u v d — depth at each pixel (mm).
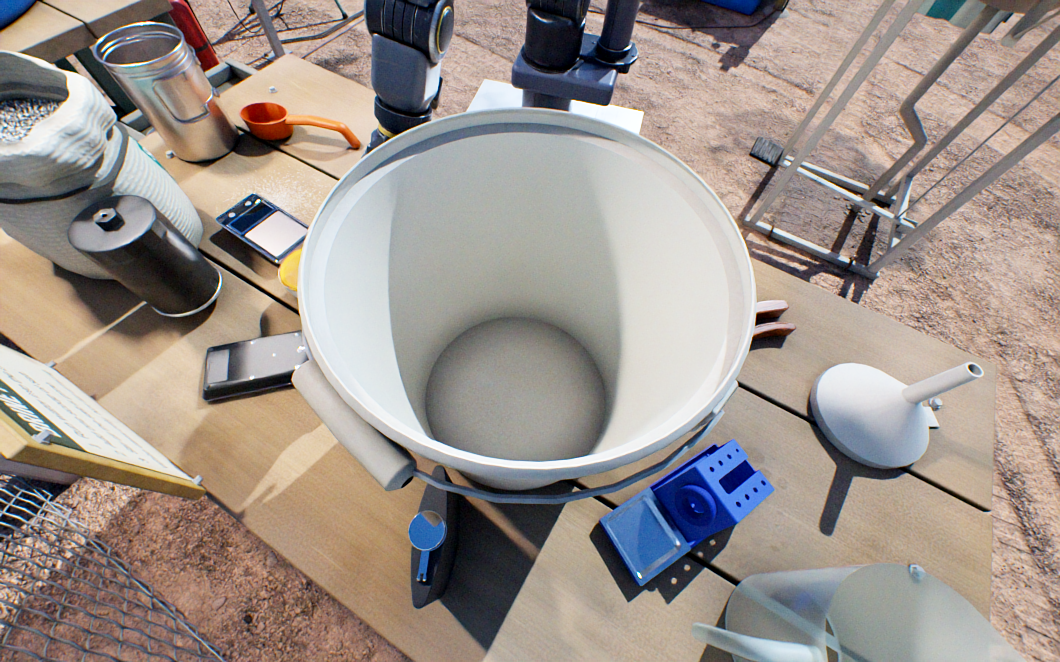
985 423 483
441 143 314
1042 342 1383
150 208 415
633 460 195
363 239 300
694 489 371
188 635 843
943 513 432
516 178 358
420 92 315
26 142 367
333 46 2036
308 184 618
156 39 566
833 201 1663
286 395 462
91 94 414
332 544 395
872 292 1453
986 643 267
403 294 374
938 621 291
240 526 1021
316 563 387
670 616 379
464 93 1900
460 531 405
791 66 2129
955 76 2152
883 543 416
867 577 320
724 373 229
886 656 331
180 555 986
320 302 242
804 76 2090
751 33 2271
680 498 381
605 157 326
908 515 430
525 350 498
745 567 401
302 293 227
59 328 489
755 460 450
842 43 2261
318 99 716
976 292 1473
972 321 1412
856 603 350
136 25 548
